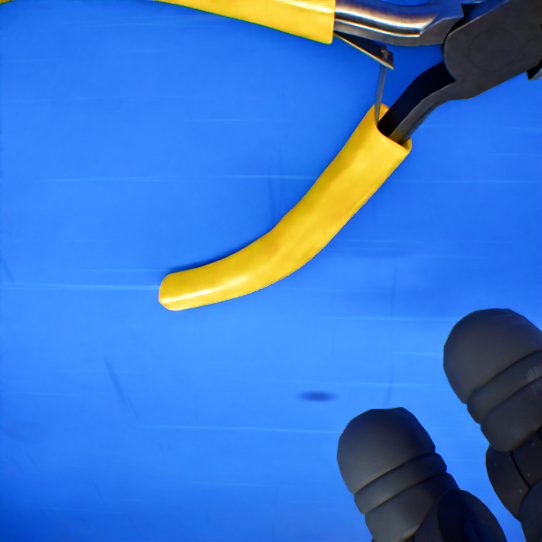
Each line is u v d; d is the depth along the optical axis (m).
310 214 0.137
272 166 0.140
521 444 0.118
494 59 0.108
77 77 0.126
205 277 0.158
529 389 0.117
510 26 0.104
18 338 0.193
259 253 0.150
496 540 0.125
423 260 0.158
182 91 0.127
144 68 0.124
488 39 0.106
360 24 0.106
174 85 0.126
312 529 0.289
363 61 0.120
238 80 0.125
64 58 0.123
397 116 0.121
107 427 0.230
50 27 0.118
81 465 0.254
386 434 0.130
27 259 0.166
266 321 0.179
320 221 0.136
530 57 0.108
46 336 0.191
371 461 0.128
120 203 0.150
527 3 0.101
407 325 0.177
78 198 0.150
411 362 0.189
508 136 0.130
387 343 0.183
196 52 0.121
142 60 0.123
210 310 0.177
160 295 0.161
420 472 0.127
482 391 0.122
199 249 0.160
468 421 0.212
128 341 0.190
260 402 0.211
